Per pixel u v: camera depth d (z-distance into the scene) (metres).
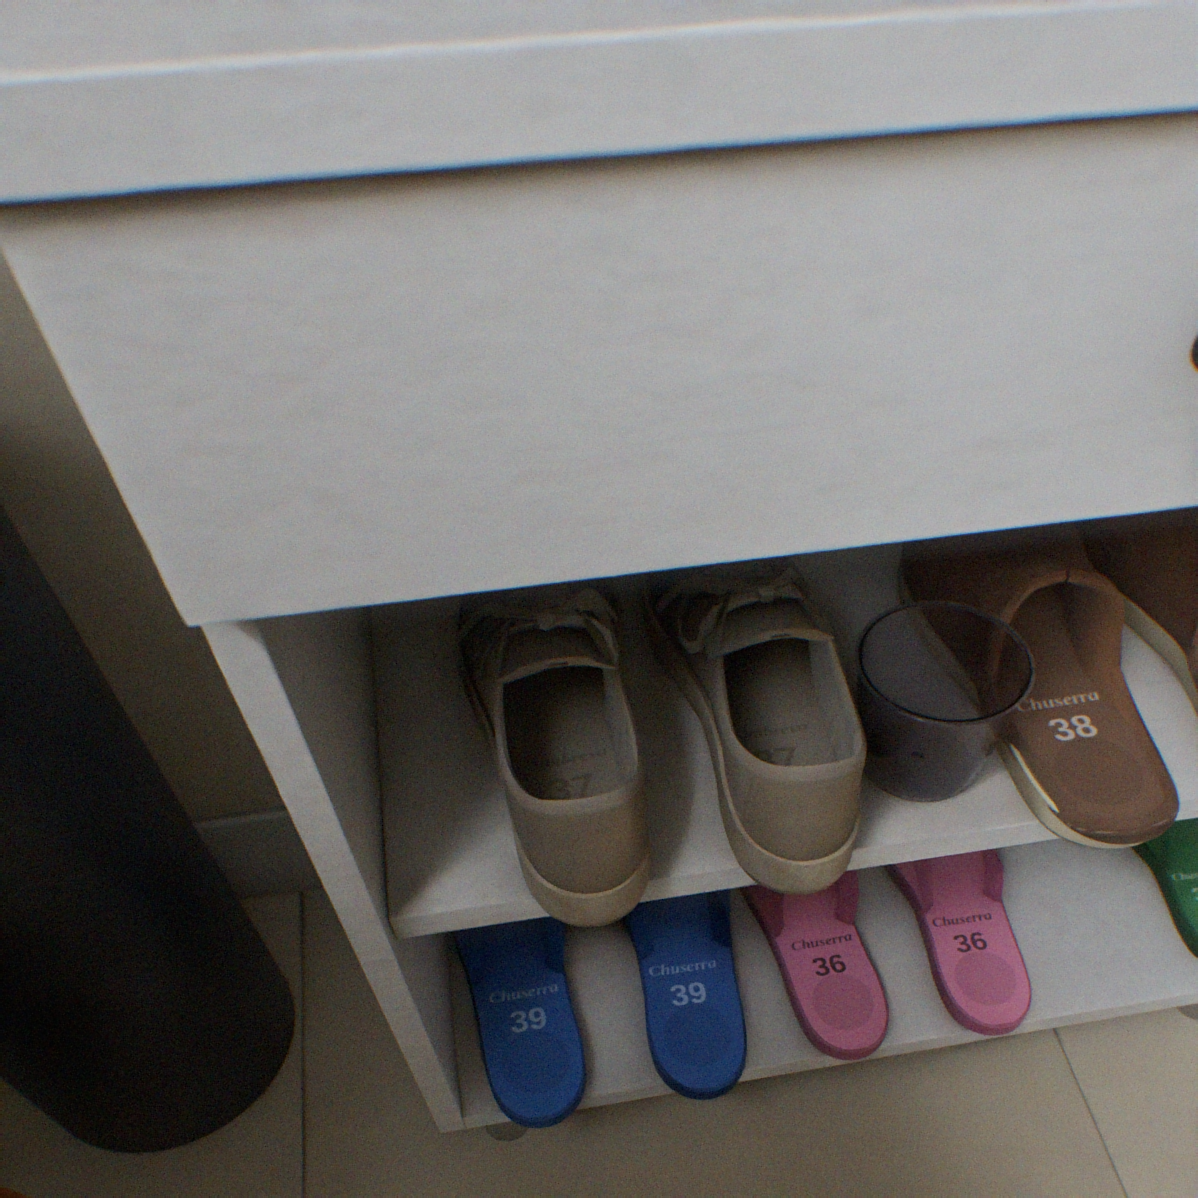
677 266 0.267
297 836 0.861
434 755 0.581
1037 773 0.550
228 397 0.273
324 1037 0.843
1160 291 0.296
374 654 0.624
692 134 0.236
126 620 0.676
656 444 0.306
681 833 0.552
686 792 0.567
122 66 0.209
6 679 0.484
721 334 0.283
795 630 0.497
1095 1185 0.779
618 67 0.223
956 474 0.334
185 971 0.674
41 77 0.208
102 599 0.660
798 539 0.343
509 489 0.310
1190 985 0.755
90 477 0.596
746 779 0.488
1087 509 0.355
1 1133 0.799
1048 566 0.549
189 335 0.260
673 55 0.223
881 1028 0.716
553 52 0.219
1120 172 0.268
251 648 0.361
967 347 0.299
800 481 0.325
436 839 0.550
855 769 0.473
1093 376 0.314
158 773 0.635
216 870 0.713
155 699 0.731
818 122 0.238
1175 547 0.593
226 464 0.288
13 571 0.484
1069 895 0.797
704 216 0.259
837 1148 0.794
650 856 0.544
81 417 0.568
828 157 0.253
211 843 0.849
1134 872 0.809
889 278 0.279
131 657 0.699
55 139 0.216
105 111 0.214
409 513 0.310
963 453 0.328
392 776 0.573
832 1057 0.728
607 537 0.329
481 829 0.554
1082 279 0.289
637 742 0.495
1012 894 0.798
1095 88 0.243
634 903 0.516
